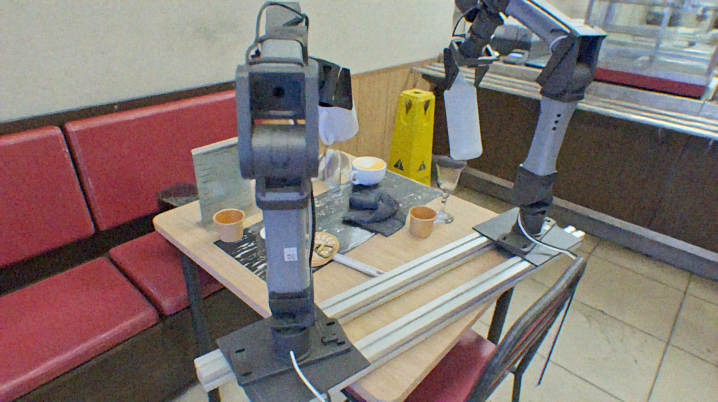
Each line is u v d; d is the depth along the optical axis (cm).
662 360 175.8
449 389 103.6
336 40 203.9
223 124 164.9
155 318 123.4
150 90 147.9
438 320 80.9
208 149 102.9
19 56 118.3
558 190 252.2
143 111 142.3
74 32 125.8
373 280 89.0
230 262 98.6
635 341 184.2
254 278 94.1
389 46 234.5
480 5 98.7
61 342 111.1
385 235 110.2
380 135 257.3
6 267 132.1
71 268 145.4
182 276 135.6
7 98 119.7
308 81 45.9
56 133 125.2
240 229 104.9
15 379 101.4
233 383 157.7
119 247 147.2
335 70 79.1
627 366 172.3
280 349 67.2
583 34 79.3
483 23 99.9
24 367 104.1
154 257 143.3
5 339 111.2
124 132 139.0
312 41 193.3
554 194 254.6
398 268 92.8
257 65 47.8
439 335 82.1
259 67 47.2
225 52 163.7
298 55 55.2
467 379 106.3
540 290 210.5
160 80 149.2
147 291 130.5
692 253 224.0
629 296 209.5
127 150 141.3
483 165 279.3
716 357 178.4
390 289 88.0
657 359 176.1
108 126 134.9
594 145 230.7
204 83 161.8
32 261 137.0
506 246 100.4
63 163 128.6
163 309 125.7
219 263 98.1
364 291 86.9
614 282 218.4
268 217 52.9
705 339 187.0
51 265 141.7
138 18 137.1
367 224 114.0
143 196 149.7
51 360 106.4
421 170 178.9
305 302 64.2
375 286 88.4
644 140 214.5
